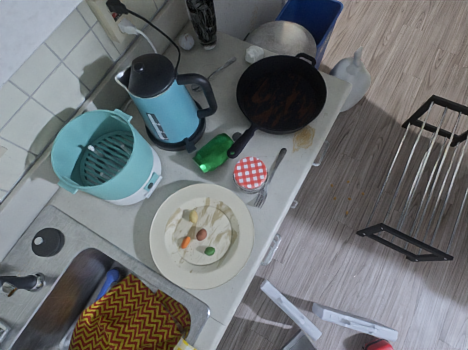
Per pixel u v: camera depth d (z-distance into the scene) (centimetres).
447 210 154.9
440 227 152.2
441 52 188.2
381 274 146.6
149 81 56.4
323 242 153.7
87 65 67.2
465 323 137.0
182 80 58.6
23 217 68.6
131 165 57.4
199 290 64.1
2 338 62.0
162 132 68.2
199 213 68.5
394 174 163.4
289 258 152.1
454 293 141.6
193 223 67.8
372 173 164.4
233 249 64.4
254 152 74.3
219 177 72.6
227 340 141.3
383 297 143.0
